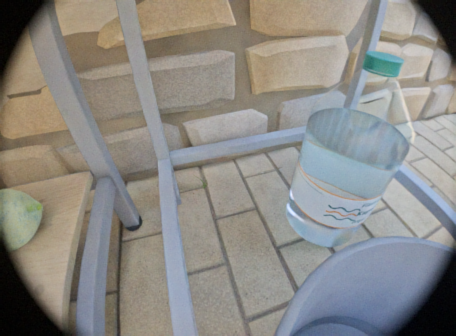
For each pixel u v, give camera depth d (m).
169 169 0.368
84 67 0.355
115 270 0.367
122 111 0.416
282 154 0.620
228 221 0.450
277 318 0.309
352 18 0.428
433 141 0.668
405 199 0.480
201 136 0.504
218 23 0.366
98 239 0.246
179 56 0.391
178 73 0.402
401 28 0.466
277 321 0.305
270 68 0.450
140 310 0.316
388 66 0.228
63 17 0.281
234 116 0.505
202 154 0.411
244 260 0.385
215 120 0.496
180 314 0.201
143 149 0.484
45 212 0.256
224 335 0.292
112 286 0.344
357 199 0.299
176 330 0.189
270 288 0.345
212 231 0.432
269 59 0.437
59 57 0.213
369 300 0.232
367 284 0.214
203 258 0.388
